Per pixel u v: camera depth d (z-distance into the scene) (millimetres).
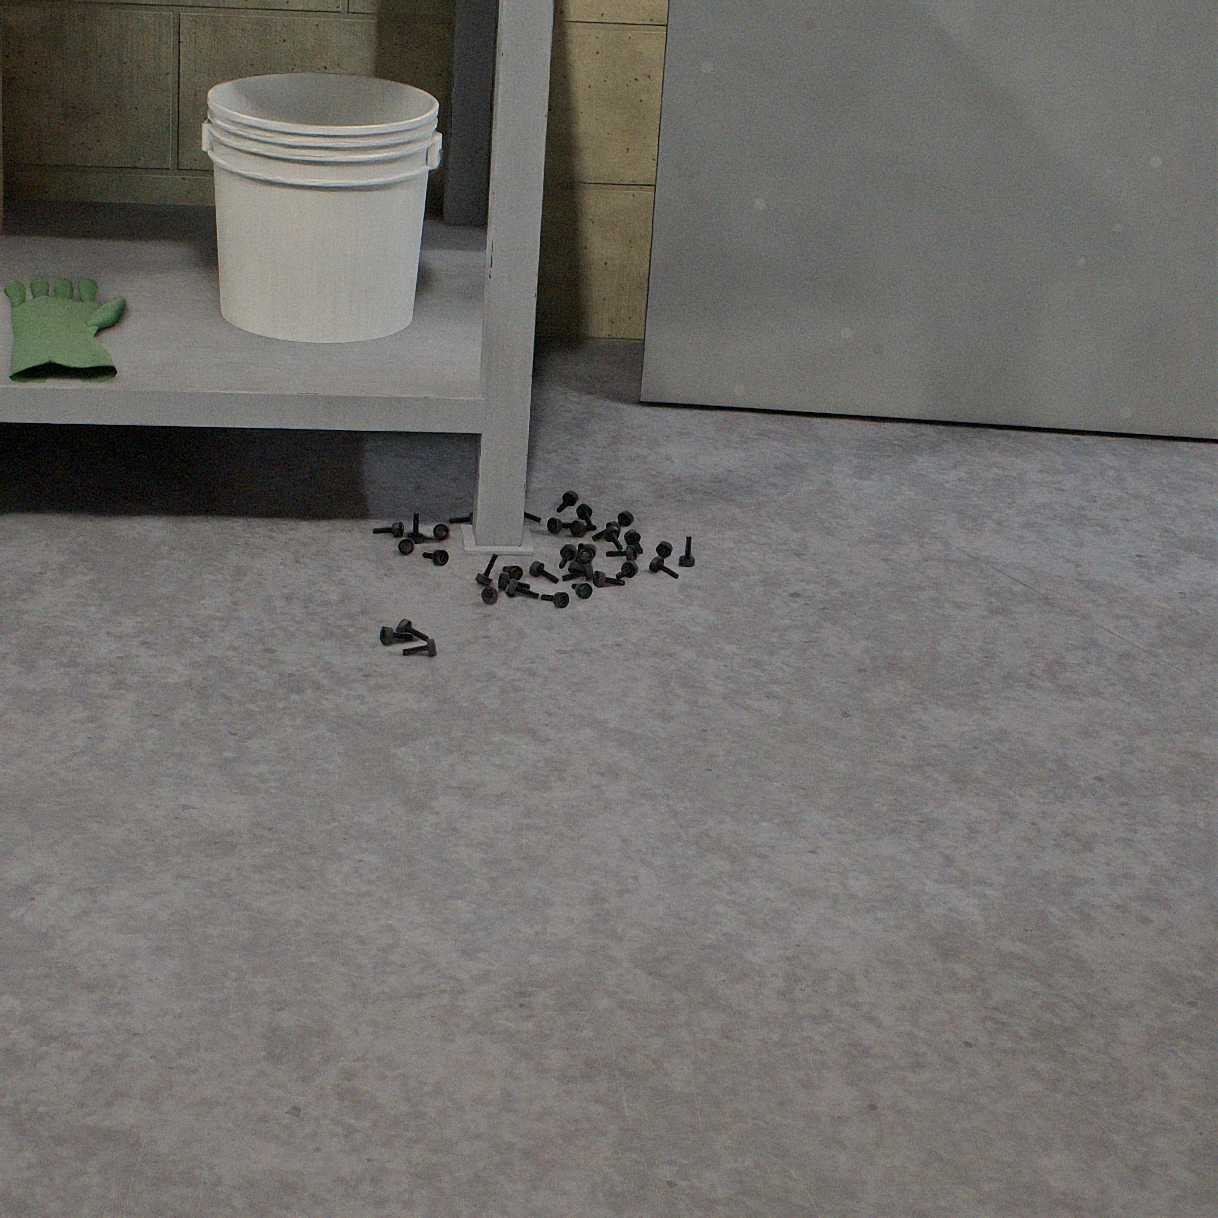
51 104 3667
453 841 2565
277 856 2520
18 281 3279
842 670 2952
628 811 2639
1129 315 3582
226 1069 2209
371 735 2747
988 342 3598
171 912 2420
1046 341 3596
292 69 3683
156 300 3345
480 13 3607
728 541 3250
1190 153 3505
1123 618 3121
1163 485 3502
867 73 3473
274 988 2321
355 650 2919
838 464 3496
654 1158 2138
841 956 2425
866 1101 2226
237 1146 2117
